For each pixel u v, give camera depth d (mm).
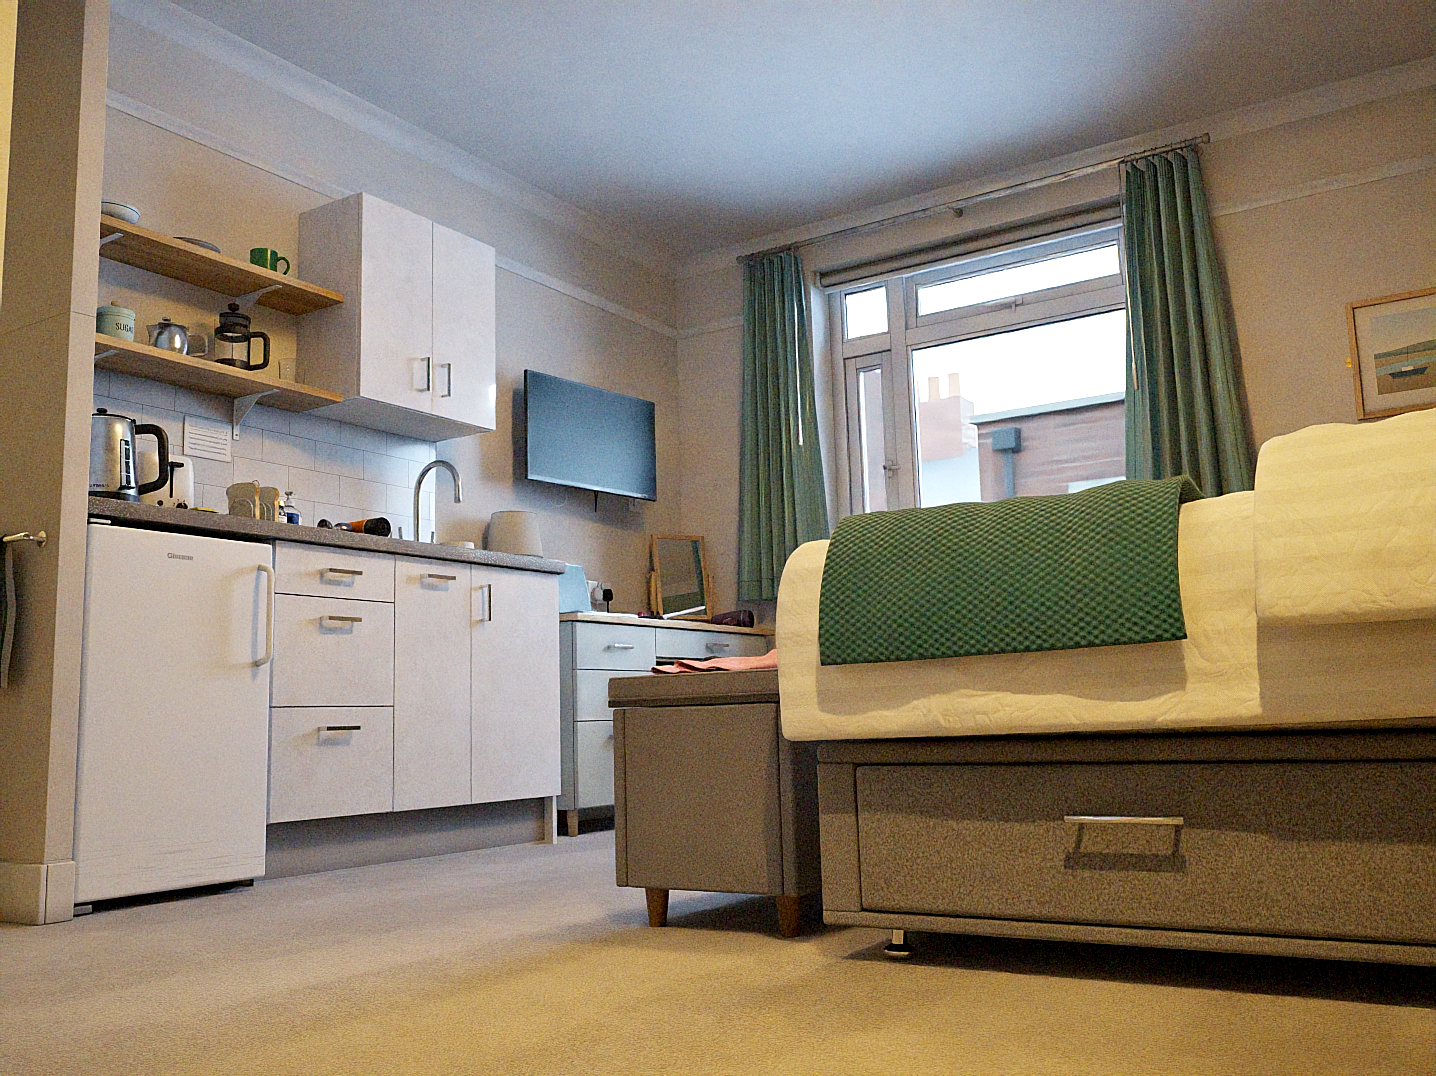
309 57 4021
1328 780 1573
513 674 3889
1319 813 1574
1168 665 1613
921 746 1877
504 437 4827
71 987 1905
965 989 1706
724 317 5772
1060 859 1743
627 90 4291
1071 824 1739
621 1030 1535
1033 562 1705
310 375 3983
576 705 4266
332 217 4008
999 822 1795
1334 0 3870
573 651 4299
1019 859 1774
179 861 2865
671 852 2245
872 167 4949
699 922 2344
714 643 4955
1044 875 1752
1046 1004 1604
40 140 2912
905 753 1888
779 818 2136
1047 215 5018
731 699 2211
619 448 5133
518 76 4177
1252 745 1628
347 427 4170
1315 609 1445
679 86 4274
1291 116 4505
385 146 4461
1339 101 4420
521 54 4041
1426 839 1508
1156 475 4513
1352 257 4354
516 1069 1374
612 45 4003
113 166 3564
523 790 3872
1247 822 1618
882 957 1950
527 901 2696
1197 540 1624
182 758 2898
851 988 1734
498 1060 1413
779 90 4322
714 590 5641
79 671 2695
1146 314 4621
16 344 2872
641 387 5626
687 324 5882
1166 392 4501
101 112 2875
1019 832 1778
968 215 5161
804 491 5290
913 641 1763
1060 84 4338
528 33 3920
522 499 4876
